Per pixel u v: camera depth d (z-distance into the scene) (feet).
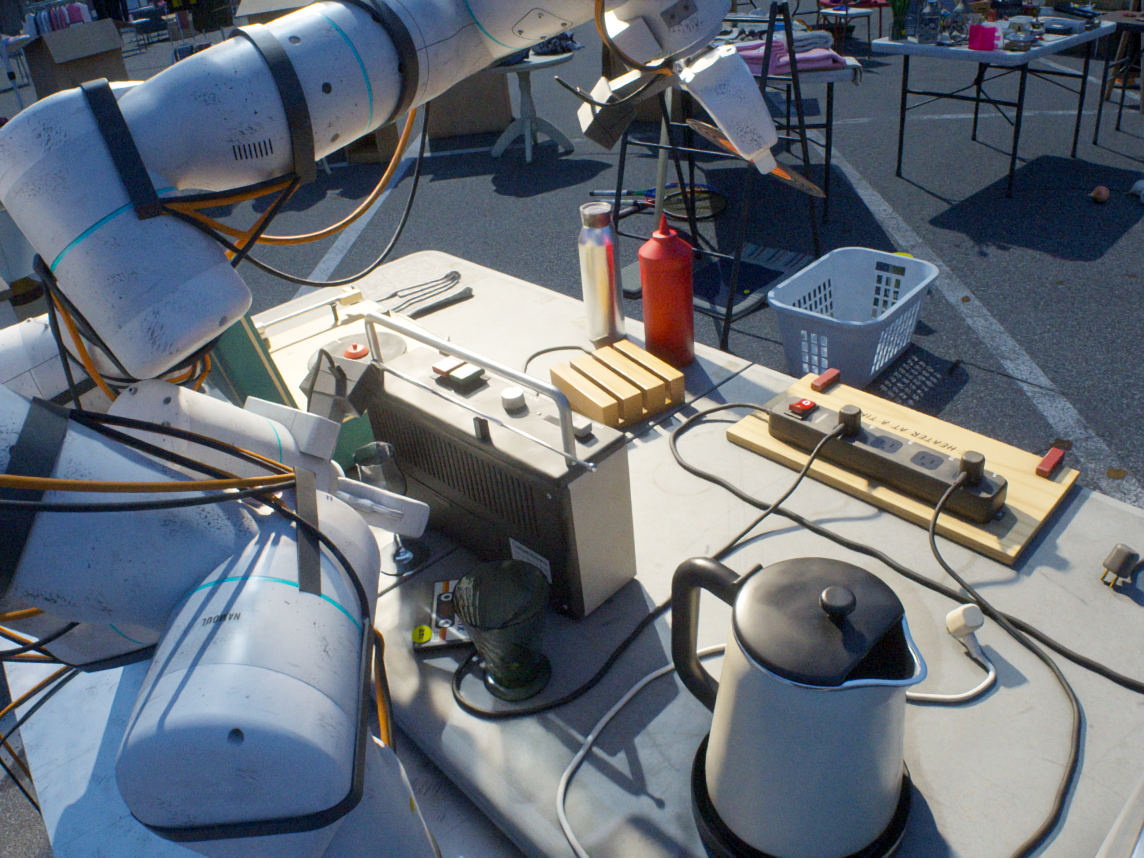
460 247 13.277
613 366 4.080
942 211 12.874
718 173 15.482
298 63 1.819
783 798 1.870
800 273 9.032
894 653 1.962
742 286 10.719
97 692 3.073
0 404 1.370
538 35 2.249
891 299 9.431
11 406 1.385
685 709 2.517
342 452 3.695
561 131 17.670
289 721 1.256
